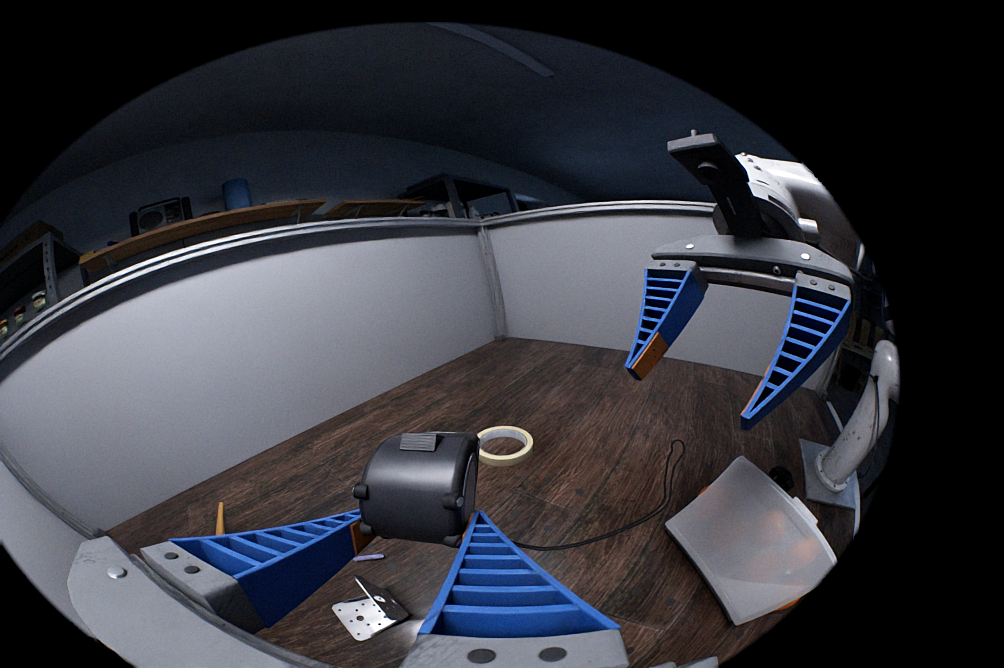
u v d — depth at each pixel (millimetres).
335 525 95
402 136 1074
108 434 309
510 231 743
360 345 663
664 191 1967
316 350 592
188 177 578
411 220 605
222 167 653
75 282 455
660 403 459
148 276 305
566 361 736
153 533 300
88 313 239
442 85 430
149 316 334
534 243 720
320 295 556
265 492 428
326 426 632
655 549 195
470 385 705
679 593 117
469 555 65
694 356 565
